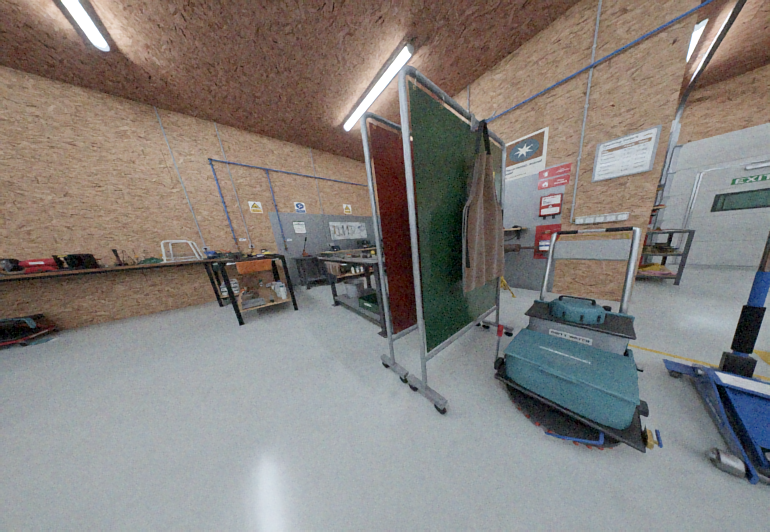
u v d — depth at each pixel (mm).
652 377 883
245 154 2938
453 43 1823
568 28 1637
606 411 567
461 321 988
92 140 2076
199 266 2751
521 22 1682
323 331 1605
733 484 510
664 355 1023
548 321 887
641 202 1559
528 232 2222
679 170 2954
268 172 3159
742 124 2543
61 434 805
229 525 500
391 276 925
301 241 3636
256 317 2061
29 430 836
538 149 1976
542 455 607
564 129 1798
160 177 2417
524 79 1932
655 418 697
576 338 820
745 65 2338
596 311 785
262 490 568
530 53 1853
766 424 579
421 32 1706
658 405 745
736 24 1833
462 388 897
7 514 555
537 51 1813
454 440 670
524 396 763
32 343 1759
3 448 760
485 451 629
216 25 1545
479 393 862
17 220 1864
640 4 1360
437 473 579
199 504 547
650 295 1889
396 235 911
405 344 1313
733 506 471
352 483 570
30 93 1832
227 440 728
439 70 2105
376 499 531
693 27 1239
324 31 1643
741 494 490
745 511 462
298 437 720
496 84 2121
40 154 1899
